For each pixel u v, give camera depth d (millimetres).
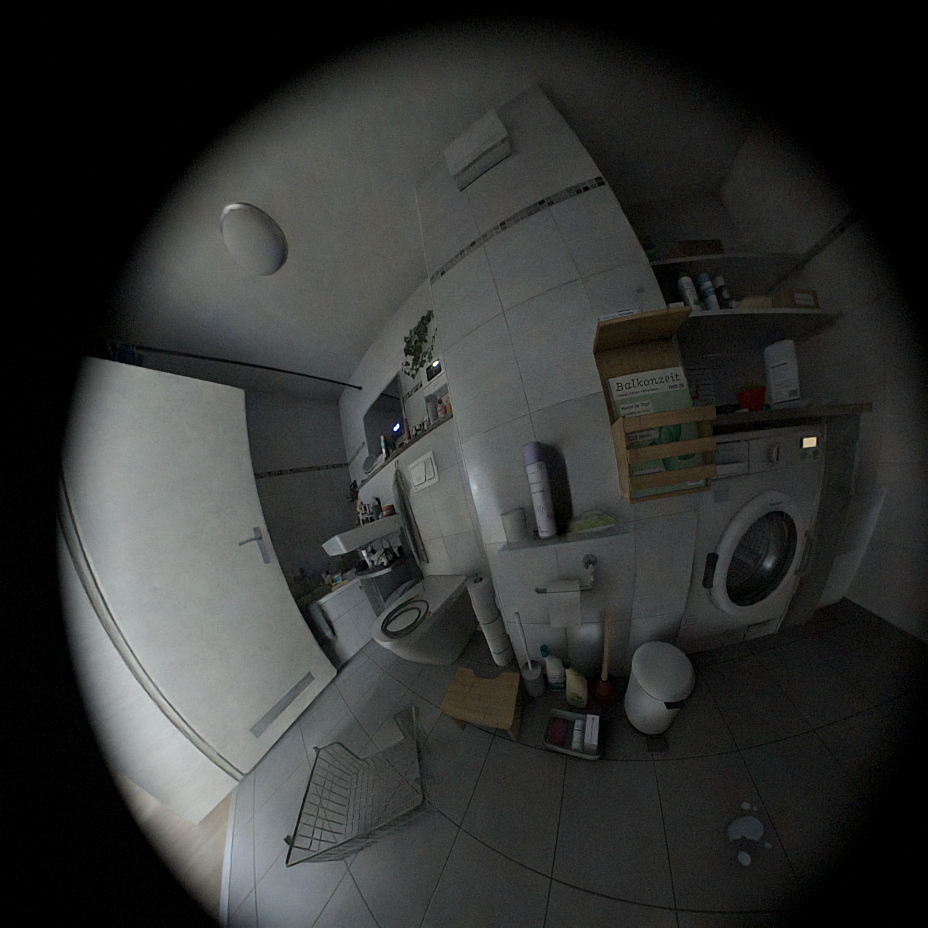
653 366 272
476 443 505
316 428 1197
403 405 1053
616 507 415
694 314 295
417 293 754
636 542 417
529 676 586
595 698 482
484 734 489
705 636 428
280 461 883
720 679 324
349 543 716
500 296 338
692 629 444
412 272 617
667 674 303
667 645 378
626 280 222
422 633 583
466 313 383
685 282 276
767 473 232
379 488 1094
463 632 830
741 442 254
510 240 258
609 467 395
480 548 889
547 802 257
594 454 401
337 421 1423
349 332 791
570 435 409
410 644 541
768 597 261
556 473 450
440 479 862
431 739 475
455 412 499
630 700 382
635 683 359
